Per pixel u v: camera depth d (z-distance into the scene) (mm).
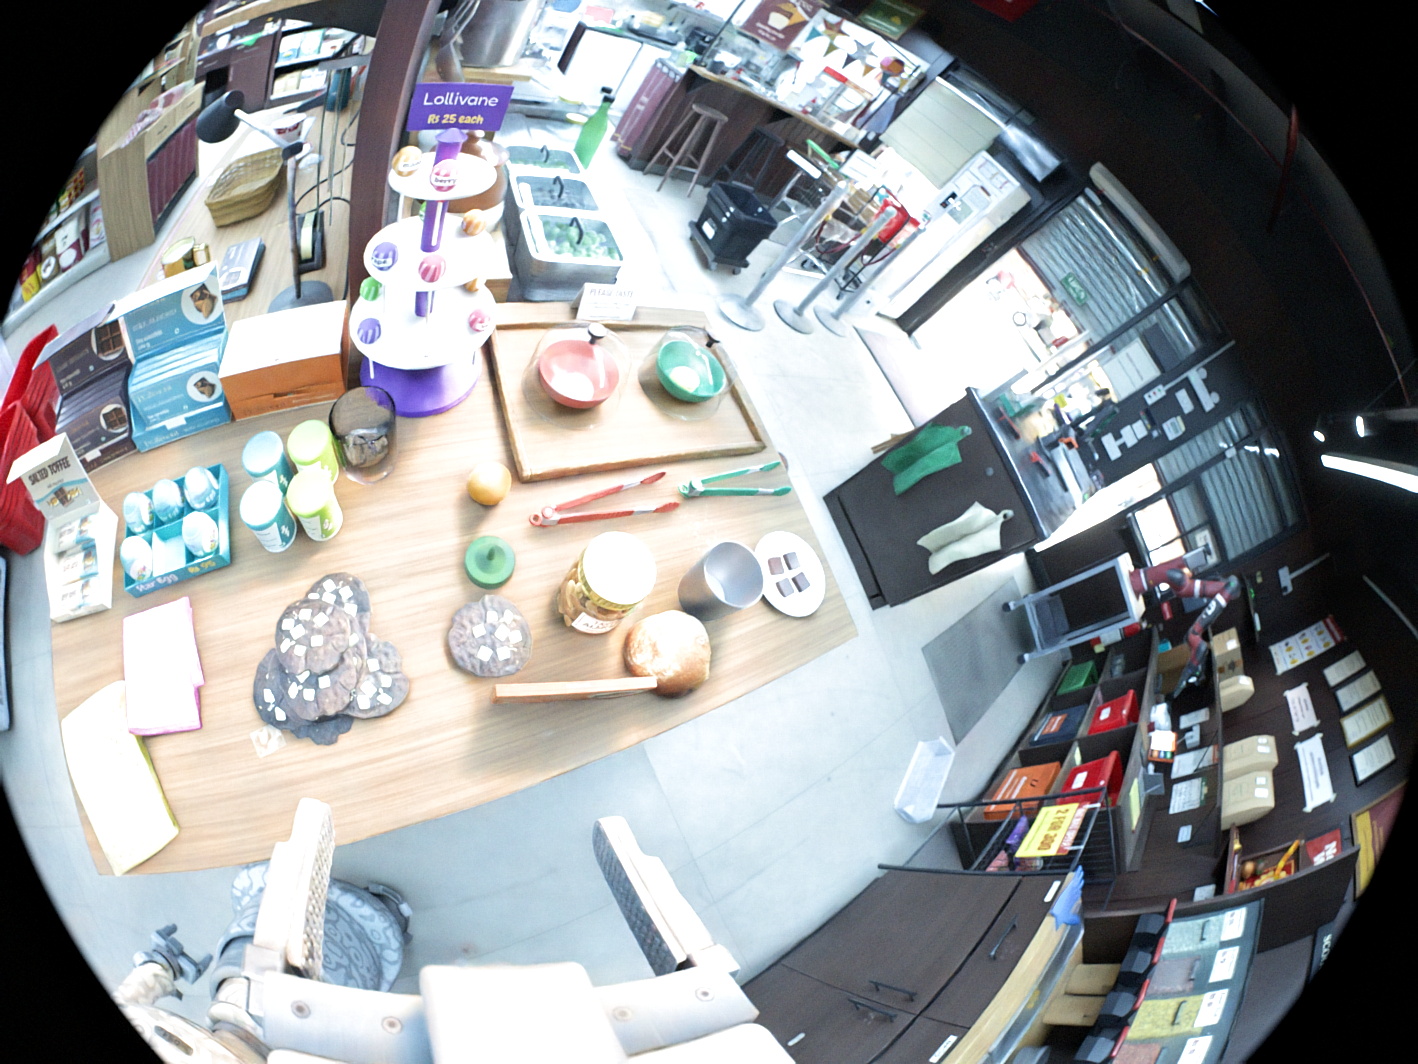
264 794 280
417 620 437
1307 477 1097
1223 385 1588
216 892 523
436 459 507
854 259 3531
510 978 55
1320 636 901
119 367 207
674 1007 72
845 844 1574
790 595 683
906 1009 733
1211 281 1389
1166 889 814
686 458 685
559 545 549
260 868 546
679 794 1377
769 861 1415
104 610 202
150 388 248
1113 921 712
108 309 136
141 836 146
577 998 55
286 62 967
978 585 2686
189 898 440
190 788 225
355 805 333
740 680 598
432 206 320
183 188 813
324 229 558
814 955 1151
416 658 423
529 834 1122
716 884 1302
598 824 159
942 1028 604
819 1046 713
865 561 2075
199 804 225
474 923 930
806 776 1613
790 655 650
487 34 460
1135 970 453
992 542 1486
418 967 782
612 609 442
